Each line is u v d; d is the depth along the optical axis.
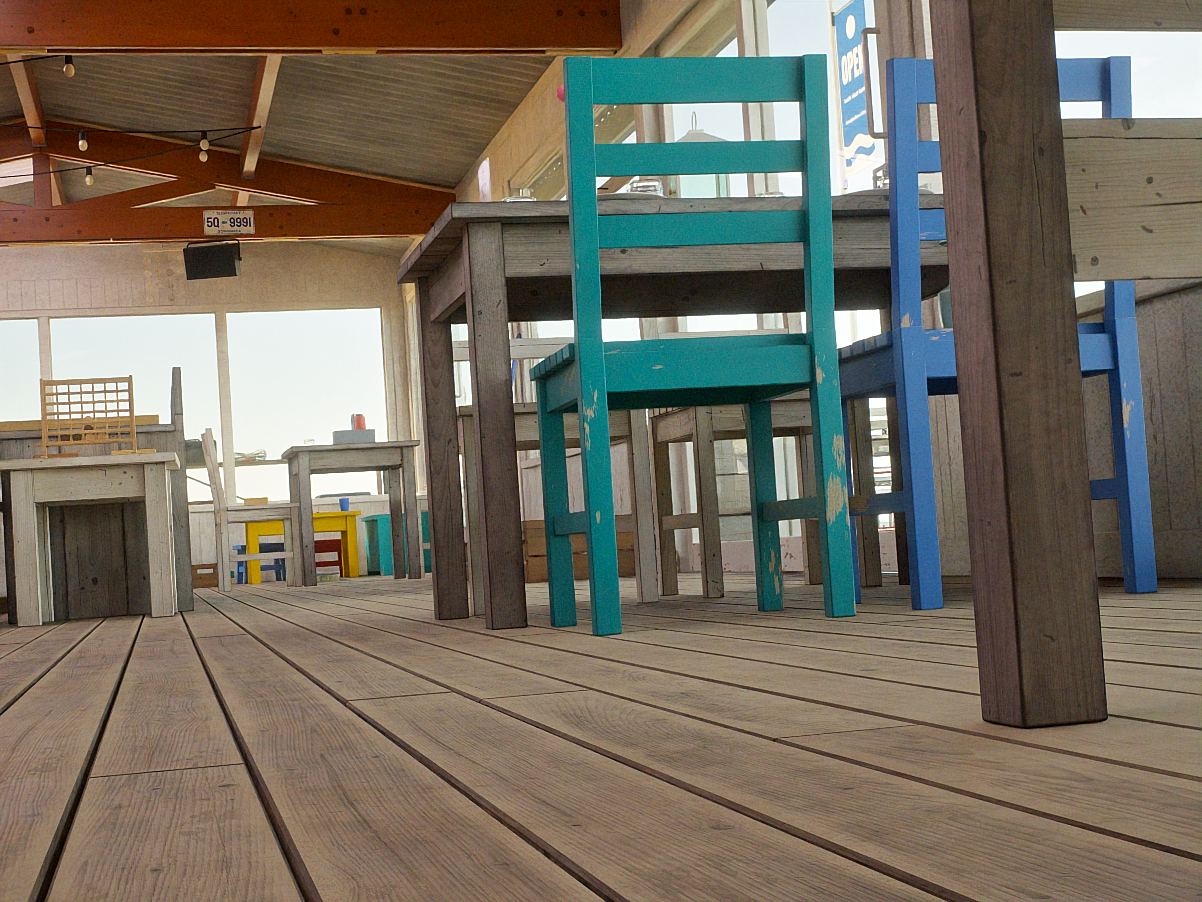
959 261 1.273
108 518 5.920
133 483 5.468
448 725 1.514
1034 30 1.249
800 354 2.855
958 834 0.833
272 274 13.572
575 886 0.770
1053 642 1.225
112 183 12.425
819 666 1.880
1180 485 3.452
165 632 4.135
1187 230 1.468
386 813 1.024
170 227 10.792
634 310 3.941
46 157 10.683
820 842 0.845
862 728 1.293
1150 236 1.460
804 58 2.821
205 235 10.838
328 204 11.030
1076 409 1.239
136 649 3.347
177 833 0.998
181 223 10.809
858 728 1.294
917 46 4.539
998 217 1.234
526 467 9.415
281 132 10.400
